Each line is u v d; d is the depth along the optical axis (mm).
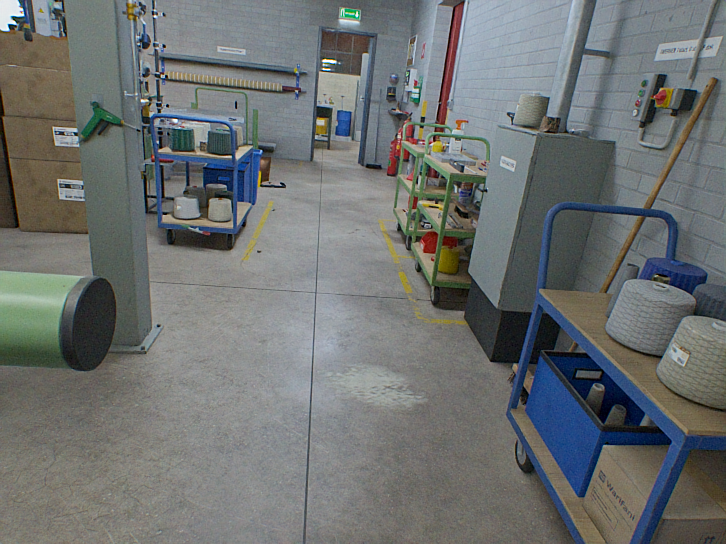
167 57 7257
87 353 453
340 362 2308
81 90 1810
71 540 1312
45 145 3337
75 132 3348
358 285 3239
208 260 3375
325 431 1836
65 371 2013
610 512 1237
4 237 3371
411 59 7257
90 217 1988
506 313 2366
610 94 2149
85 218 3570
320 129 11874
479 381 2282
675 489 1153
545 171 2110
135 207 2047
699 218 1600
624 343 1241
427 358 2431
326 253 3787
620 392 1753
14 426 1687
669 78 1787
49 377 1964
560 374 1524
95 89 1812
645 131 1898
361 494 1569
